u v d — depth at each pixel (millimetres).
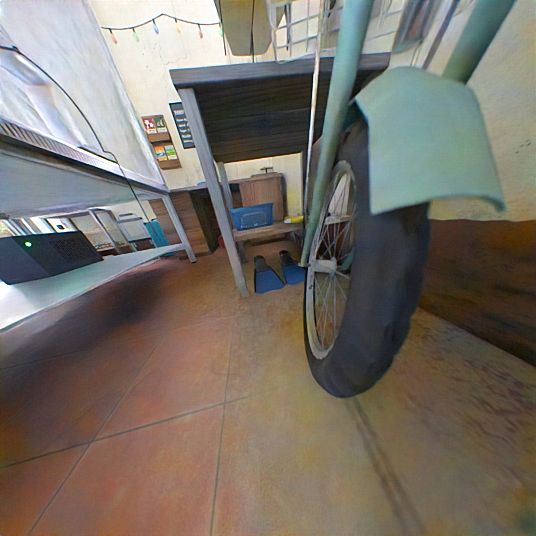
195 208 1429
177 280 1045
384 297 89
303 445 230
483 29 87
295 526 173
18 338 663
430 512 168
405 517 167
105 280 565
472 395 252
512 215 262
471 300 336
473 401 245
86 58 828
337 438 231
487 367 285
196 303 697
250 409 283
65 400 360
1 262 737
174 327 555
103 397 351
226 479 212
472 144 63
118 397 346
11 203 841
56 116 525
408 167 69
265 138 664
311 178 942
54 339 610
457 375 280
